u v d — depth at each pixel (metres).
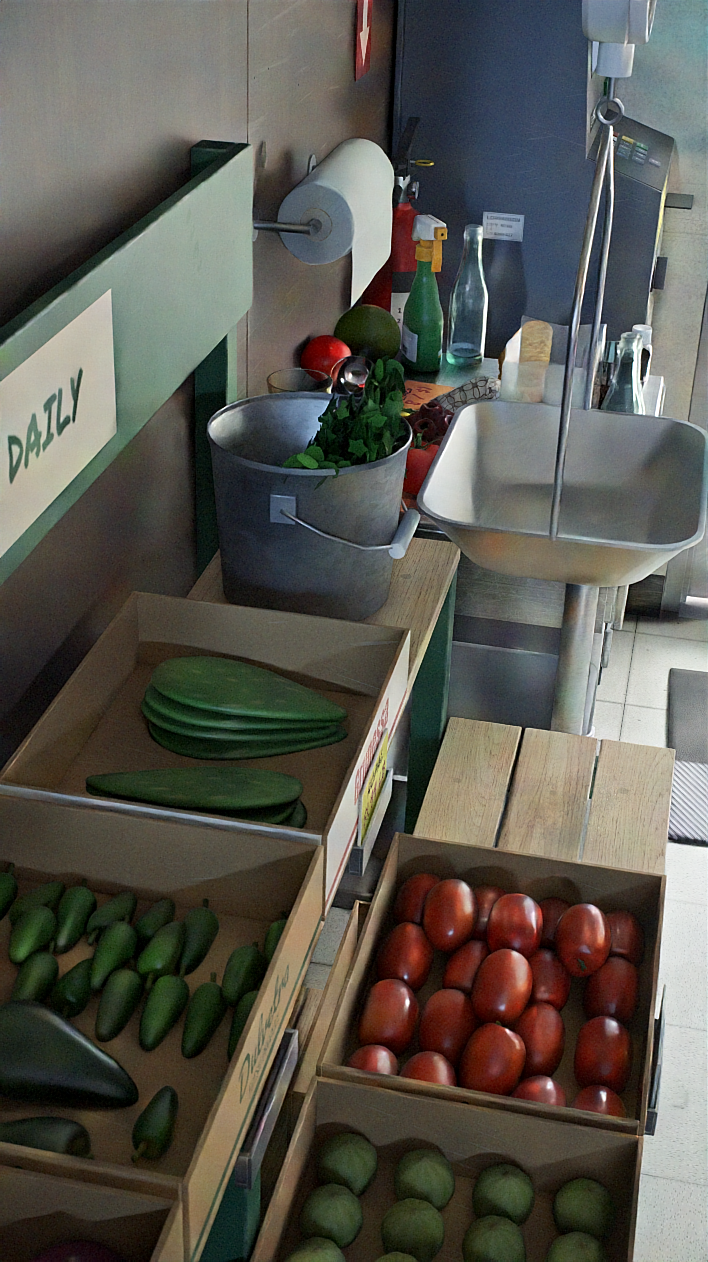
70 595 1.569
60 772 1.460
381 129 2.735
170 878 1.303
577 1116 1.353
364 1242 1.328
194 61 1.717
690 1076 2.377
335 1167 1.350
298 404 1.809
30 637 1.481
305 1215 1.313
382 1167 1.397
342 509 1.658
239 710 1.482
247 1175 1.110
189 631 1.615
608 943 1.564
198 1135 1.105
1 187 1.289
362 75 2.514
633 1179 1.306
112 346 1.403
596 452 1.813
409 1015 1.500
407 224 2.579
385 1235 1.302
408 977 1.557
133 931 1.243
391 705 1.510
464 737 2.001
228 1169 1.072
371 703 1.596
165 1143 1.073
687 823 2.912
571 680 2.102
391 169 2.221
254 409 1.791
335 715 1.507
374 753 1.448
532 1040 1.472
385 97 2.732
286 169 2.154
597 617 2.116
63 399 1.308
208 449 1.893
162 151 1.656
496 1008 1.485
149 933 1.249
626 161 2.801
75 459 1.353
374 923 1.590
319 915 1.282
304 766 1.496
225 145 1.739
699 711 3.245
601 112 2.946
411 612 1.771
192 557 1.965
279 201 2.140
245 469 1.648
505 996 1.487
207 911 1.270
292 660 1.605
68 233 1.439
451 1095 1.372
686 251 3.214
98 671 1.525
